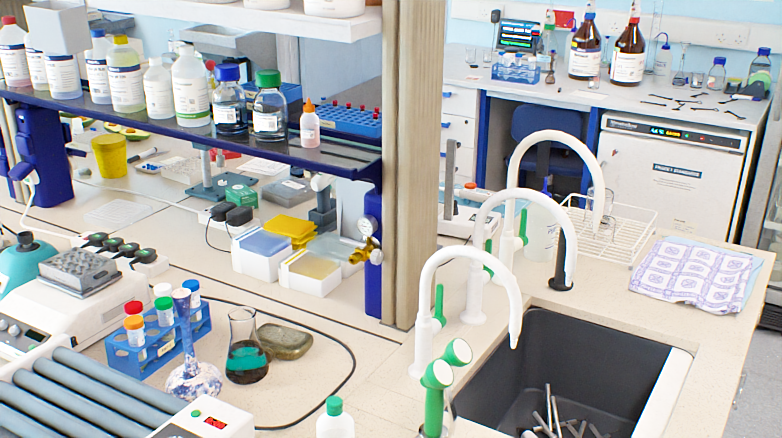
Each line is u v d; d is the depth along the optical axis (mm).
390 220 1529
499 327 1636
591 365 1736
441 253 1348
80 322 1508
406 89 1397
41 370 1359
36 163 2124
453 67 3757
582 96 3293
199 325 1595
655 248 1918
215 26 5023
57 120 2141
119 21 5395
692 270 1797
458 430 1336
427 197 1555
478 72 3669
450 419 1244
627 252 1913
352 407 1391
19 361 1358
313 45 5098
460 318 1660
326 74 5311
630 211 3374
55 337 1428
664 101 3233
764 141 2959
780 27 3394
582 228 2041
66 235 2028
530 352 1797
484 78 3565
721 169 3106
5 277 1657
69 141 2193
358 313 1684
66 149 2223
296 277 1756
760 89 3263
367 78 5824
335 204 2089
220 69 1557
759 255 1949
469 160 3689
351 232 1990
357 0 1364
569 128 3491
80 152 2233
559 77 3591
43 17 1594
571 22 3848
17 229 2060
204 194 2246
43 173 2142
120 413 1275
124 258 1849
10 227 2071
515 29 3957
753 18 3477
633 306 1718
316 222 2051
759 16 3462
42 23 1604
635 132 3234
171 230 2060
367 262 1616
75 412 1263
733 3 3497
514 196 1492
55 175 2176
